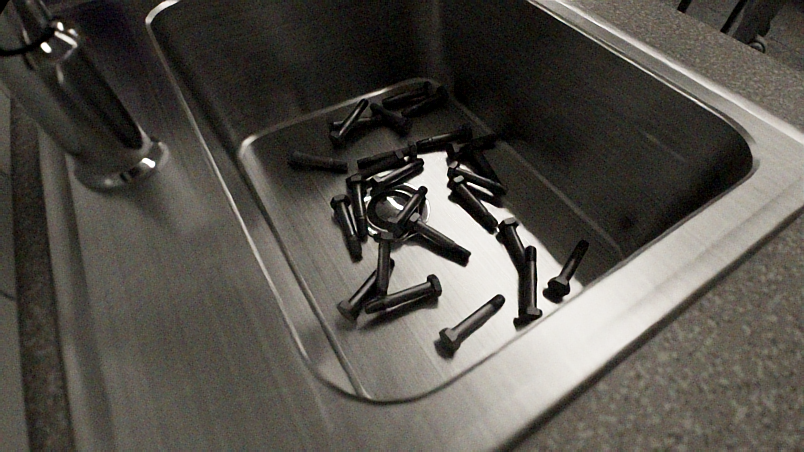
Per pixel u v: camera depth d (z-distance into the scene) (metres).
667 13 0.392
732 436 0.166
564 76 0.399
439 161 0.500
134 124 0.228
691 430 0.167
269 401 0.166
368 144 0.515
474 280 0.401
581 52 0.372
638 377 0.179
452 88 0.572
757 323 0.197
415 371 0.346
